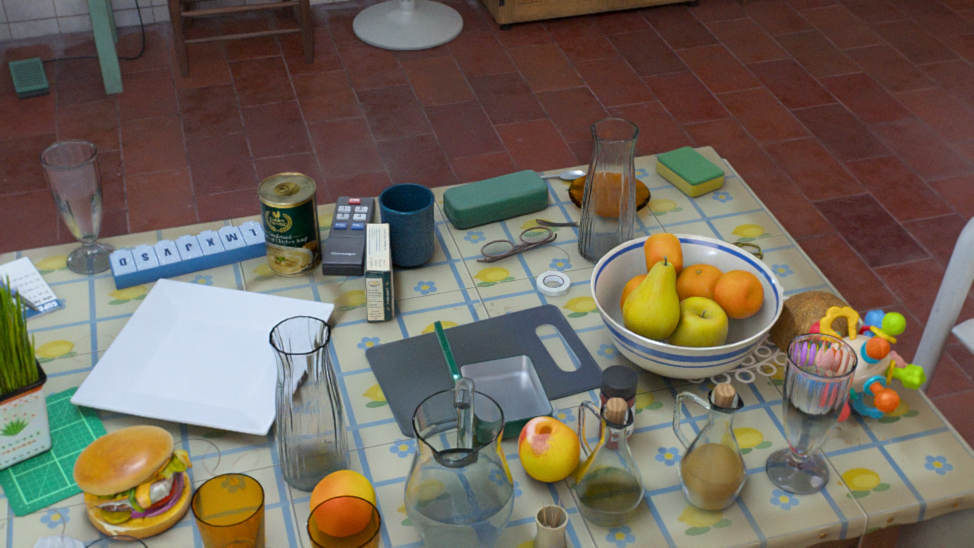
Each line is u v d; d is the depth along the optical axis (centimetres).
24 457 143.9
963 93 375.1
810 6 425.5
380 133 354.7
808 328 158.2
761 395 154.3
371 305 163.8
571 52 396.7
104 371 154.4
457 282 173.1
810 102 370.3
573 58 393.3
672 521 137.5
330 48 398.6
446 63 390.2
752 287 152.4
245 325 164.0
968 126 358.9
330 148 347.9
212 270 175.2
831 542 149.6
